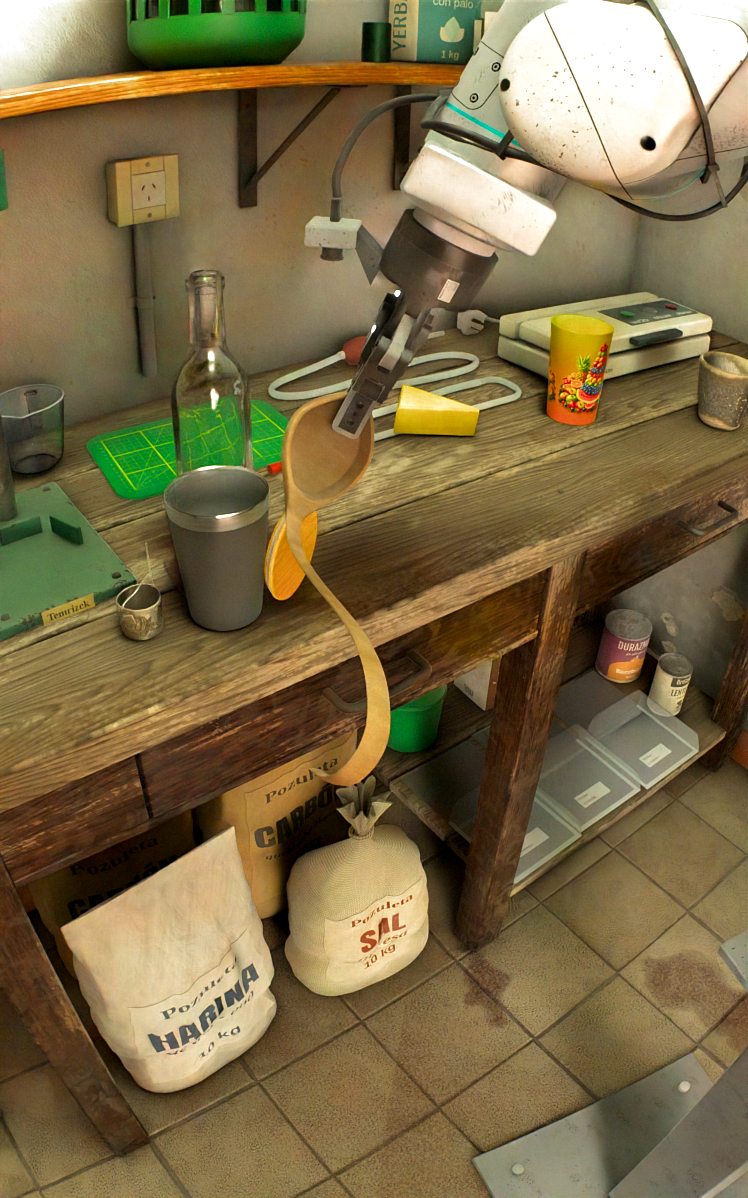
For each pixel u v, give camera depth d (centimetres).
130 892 101.0
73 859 73.6
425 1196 106.5
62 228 92.8
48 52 79.3
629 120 35.1
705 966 138.7
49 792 68.2
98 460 98.1
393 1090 121.5
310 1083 122.1
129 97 65.0
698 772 177.4
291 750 84.5
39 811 68.5
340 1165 110.6
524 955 142.4
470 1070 124.4
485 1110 118.5
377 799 119.8
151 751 73.0
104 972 99.1
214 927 107.6
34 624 73.2
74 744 63.0
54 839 71.0
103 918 99.5
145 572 80.7
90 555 80.7
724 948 64.8
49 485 91.5
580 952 142.5
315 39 97.6
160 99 90.9
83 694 67.1
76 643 72.1
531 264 142.1
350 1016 132.4
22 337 97.1
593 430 108.5
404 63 89.2
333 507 90.8
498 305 142.5
